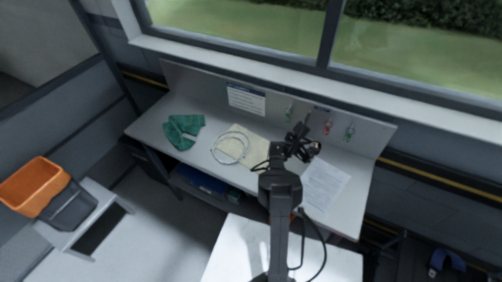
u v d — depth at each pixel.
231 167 1.001
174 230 1.686
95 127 1.623
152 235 1.670
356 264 0.697
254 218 1.373
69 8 1.362
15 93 2.958
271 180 0.512
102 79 1.550
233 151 1.052
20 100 1.187
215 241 1.621
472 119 0.777
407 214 1.193
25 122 1.245
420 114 0.805
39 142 1.339
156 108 1.285
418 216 1.162
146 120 1.225
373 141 0.914
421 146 0.872
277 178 0.524
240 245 0.752
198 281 1.463
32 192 1.295
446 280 0.987
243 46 1.110
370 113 0.880
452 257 0.993
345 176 0.942
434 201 1.040
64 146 1.475
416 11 3.800
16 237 1.396
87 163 1.662
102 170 1.795
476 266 1.178
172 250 1.595
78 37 1.555
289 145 0.811
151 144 1.115
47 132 1.359
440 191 0.979
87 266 1.551
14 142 1.231
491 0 3.269
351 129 0.886
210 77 1.122
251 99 1.088
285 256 0.489
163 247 1.611
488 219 0.957
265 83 1.035
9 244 1.373
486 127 0.751
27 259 1.501
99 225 1.738
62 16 1.464
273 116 1.101
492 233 1.000
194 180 1.388
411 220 1.213
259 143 1.075
